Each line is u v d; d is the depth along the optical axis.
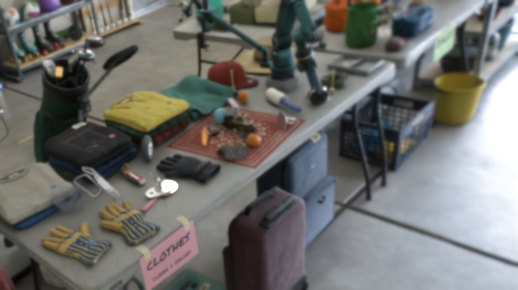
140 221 1.569
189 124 2.112
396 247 2.322
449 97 3.004
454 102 3.004
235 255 1.961
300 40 1.893
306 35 1.883
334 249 2.383
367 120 3.138
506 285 2.036
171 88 2.334
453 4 2.751
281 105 2.086
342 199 2.686
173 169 1.779
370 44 2.450
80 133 1.961
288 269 2.025
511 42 3.704
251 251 1.868
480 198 2.498
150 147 1.903
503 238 2.250
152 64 5.000
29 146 3.930
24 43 5.415
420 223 2.426
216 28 3.119
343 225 2.513
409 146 2.832
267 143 1.866
